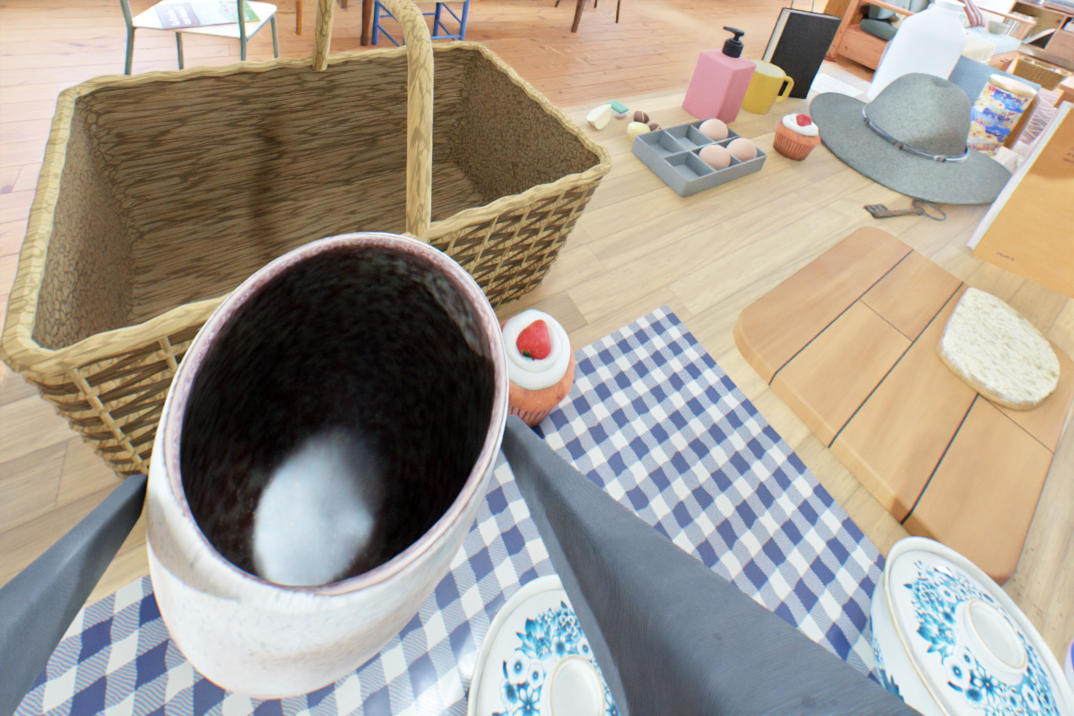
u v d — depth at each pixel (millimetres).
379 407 162
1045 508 411
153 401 275
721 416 427
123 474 307
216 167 490
